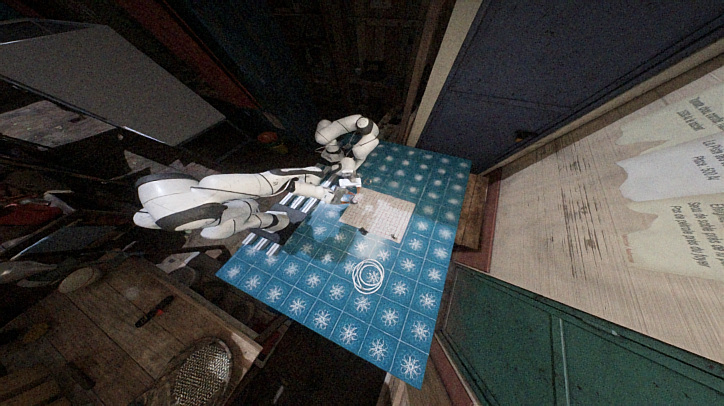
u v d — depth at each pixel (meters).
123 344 0.738
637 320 0.457
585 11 0.608
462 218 1.362
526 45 0.749
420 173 1.171
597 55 0.700
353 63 2.515
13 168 1.535
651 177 0.573
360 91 2.987
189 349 0.711
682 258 0.439
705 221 0.436
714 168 0.464
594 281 0.576
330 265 0.836
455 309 1.232
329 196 0.629
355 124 0.821
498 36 0.754
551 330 0.656
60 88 1.067
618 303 0.503
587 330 0.561
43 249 1.172
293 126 1.865
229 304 1.225
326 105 3.245
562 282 0.661
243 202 0.625
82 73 1.105
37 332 0.766
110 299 0.840
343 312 0.723
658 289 0.451
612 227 0.604
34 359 0.718
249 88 1.585
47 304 0.836
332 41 2.035
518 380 0.673
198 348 0.720
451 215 0.975
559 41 0.701
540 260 0.785
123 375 0.681
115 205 1.775
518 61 0.812
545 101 0.935
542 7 0.634
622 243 0.558
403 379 0.603
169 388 0.652
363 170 1.204
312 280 0.799
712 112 0.519
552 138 1.089
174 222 0.314
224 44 1.019
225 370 0.676
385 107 3.022
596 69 0.741
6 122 3.242
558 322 0.641
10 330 0.759
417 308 0.723
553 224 0.815
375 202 1.039
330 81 2.823
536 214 0.935
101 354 0.720
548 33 0.691
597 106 0.853
